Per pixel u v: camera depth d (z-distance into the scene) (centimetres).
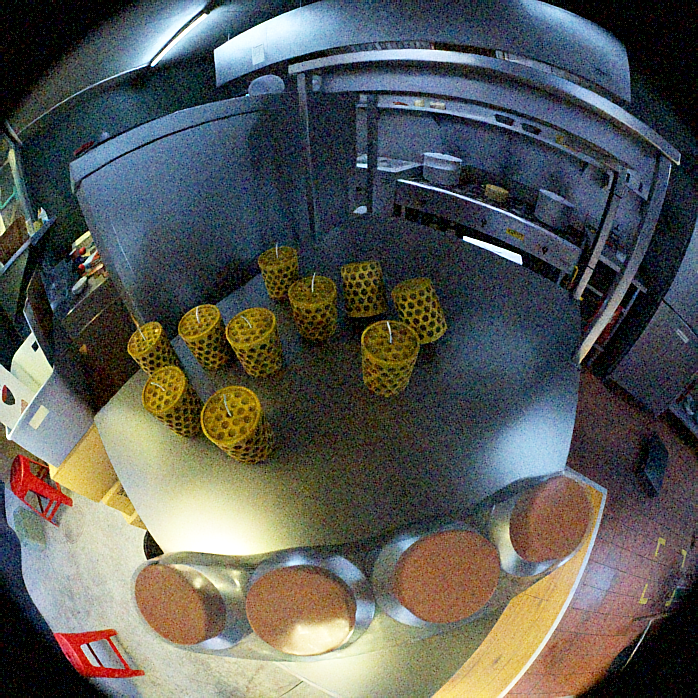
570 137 25.0
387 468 30.8
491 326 45.1
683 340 70.7
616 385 145.3
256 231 54.6
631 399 135.1
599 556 73.1
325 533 26.0
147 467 29.6
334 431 34.0
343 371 39.8
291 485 29.6
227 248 50.7
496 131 138.8
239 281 57.9
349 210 76.6
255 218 52.4
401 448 32.3
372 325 34.2
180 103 186.4
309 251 61.5
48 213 127.4
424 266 56.8
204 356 37.2
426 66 23.4
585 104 12.2
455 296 50.3
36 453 28.5
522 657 37.8
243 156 41.0
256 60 113.2
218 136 34.1
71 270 113.4
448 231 190.4
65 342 47.4
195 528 25.2
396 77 27.9
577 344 38.2
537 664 39.1
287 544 25.1
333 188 66.3
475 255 60.9
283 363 41.0
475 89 23.1
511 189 164.4
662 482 83.0
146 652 44.2
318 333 41.8
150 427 33.7
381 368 31.9
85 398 43.8
